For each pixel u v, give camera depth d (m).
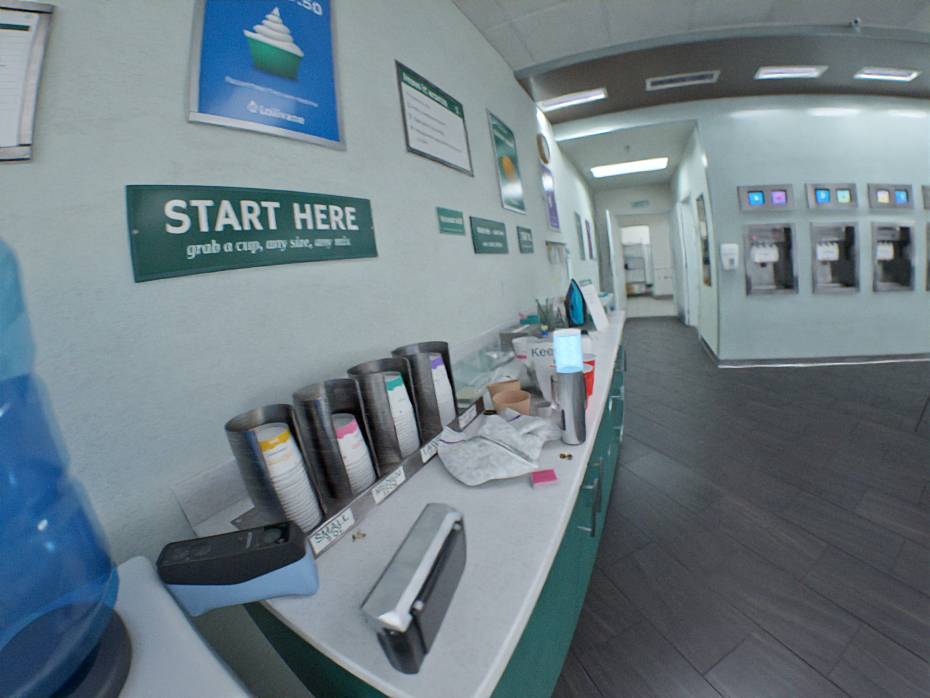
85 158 0.338
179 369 0.519
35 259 0.292
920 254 1.671
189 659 0.183
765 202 2.519
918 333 1.820
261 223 0.658
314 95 0.755
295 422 0.490
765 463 1.534
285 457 0.472
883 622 0.437
